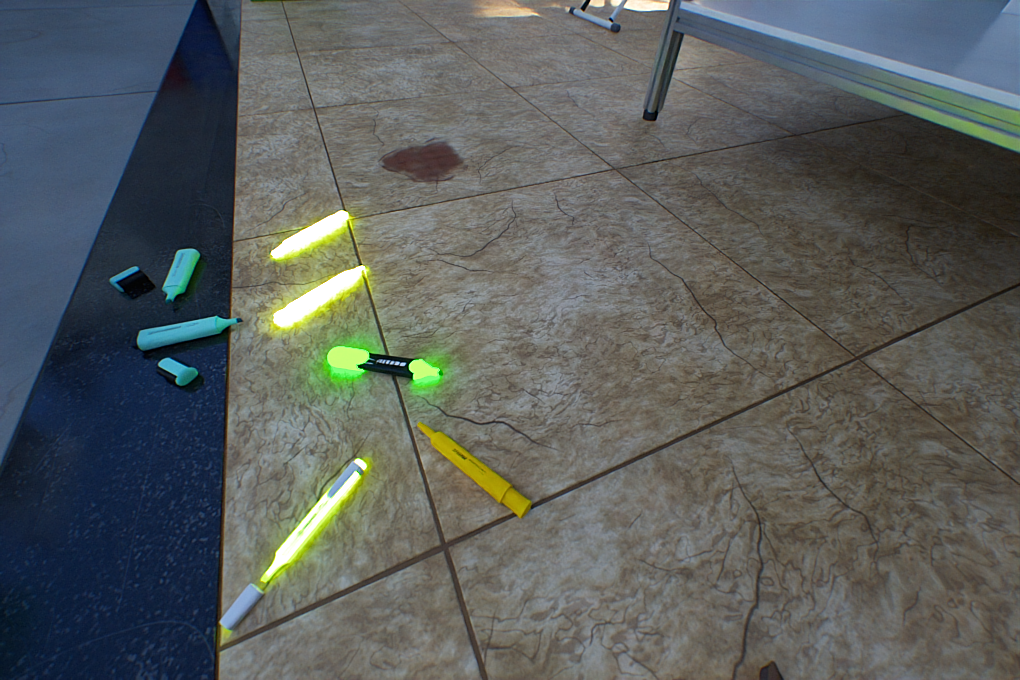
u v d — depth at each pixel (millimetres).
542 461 380
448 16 1724
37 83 1009
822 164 846
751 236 652
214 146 802
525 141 873
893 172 832
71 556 313
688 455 389
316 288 532
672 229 658
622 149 863
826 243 645
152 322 480
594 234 640
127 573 306
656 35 1615
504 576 315
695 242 635
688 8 793
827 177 806
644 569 321
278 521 336
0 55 1151
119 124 861
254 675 270
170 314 489
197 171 731
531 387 436
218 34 1387
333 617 293
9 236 585
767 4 811
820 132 969
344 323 491
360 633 288
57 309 490
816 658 287
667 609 304
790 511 356
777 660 285
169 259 560
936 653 291
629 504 356
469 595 305
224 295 515
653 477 373
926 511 360
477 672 275
